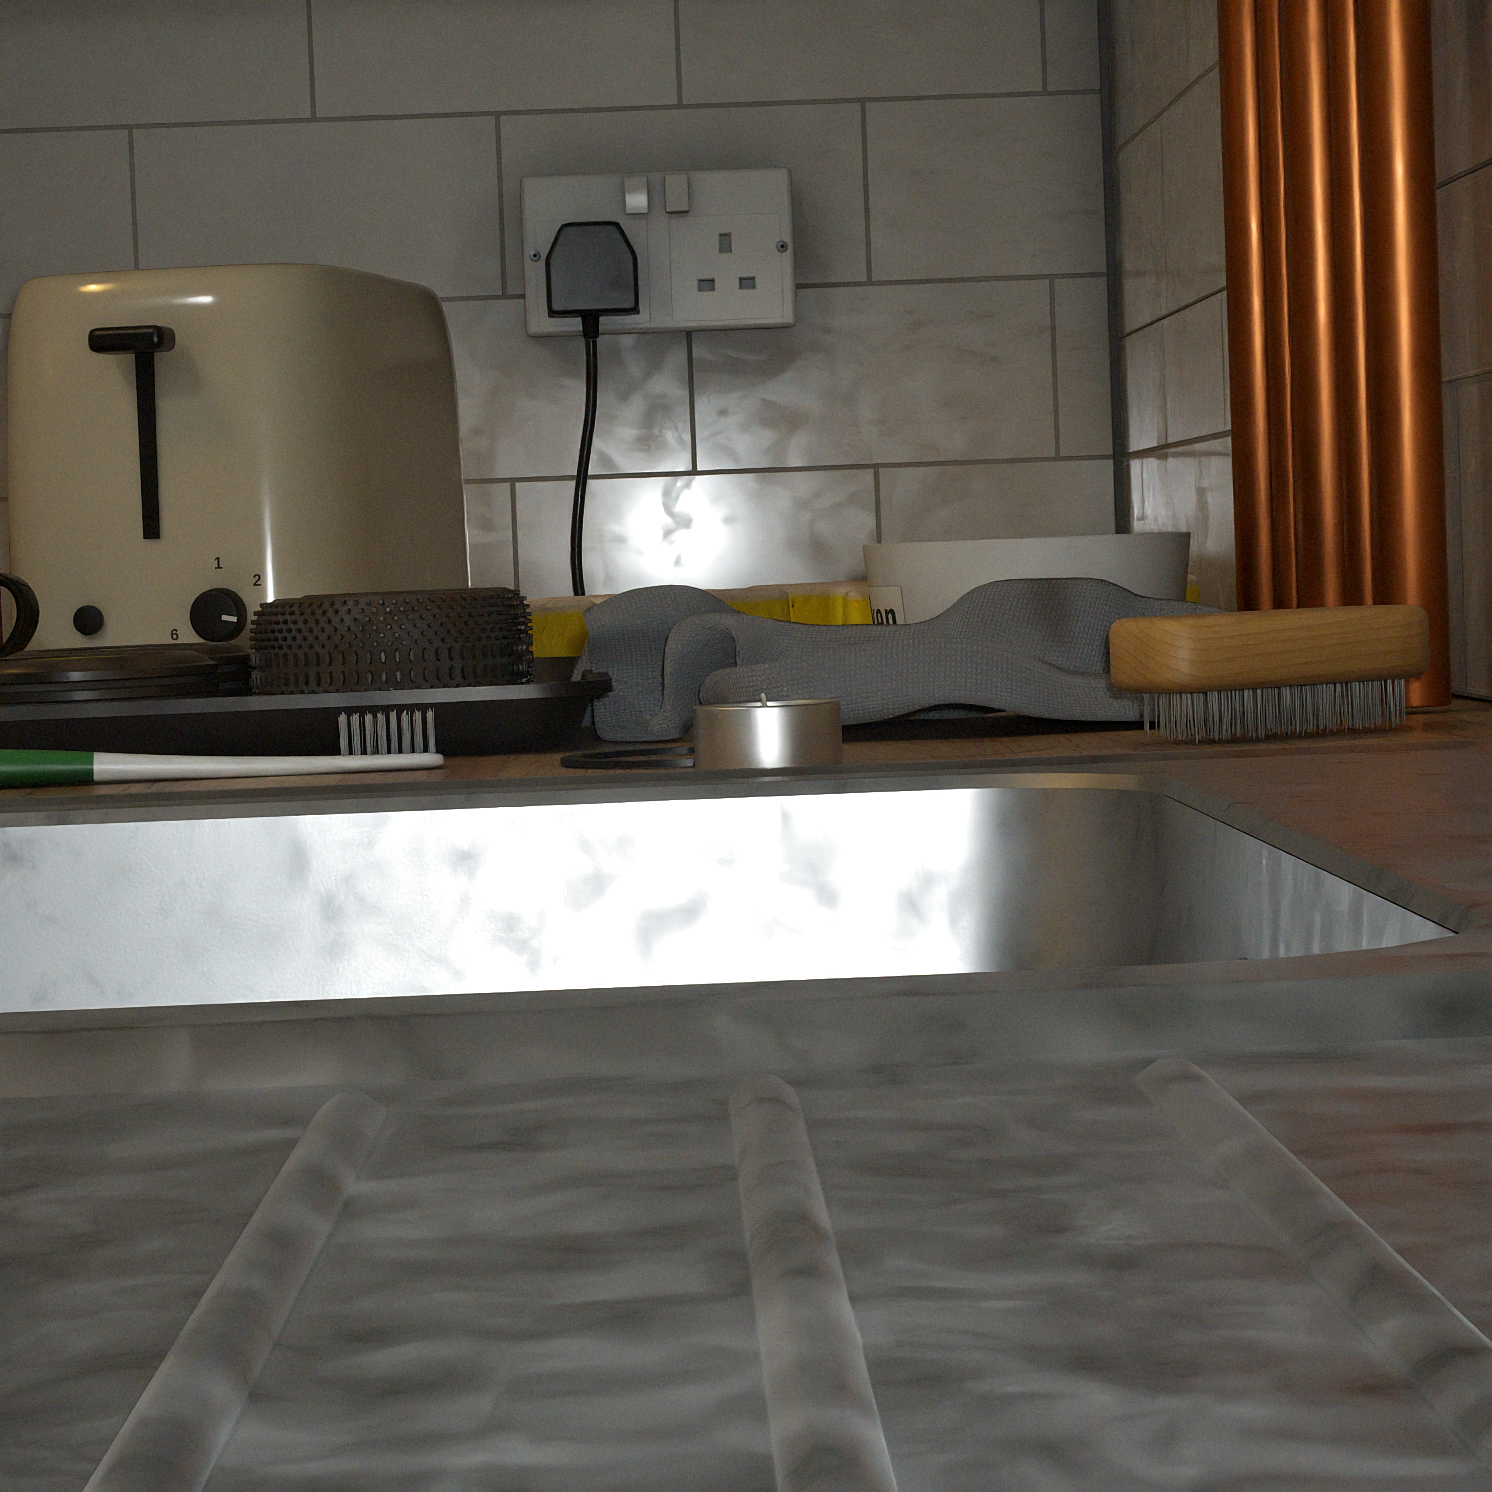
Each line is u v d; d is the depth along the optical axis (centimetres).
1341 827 69.1
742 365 210.5
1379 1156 36.6
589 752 111.2
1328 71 127.7
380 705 111.3
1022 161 210.4
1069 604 114.9
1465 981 45.7
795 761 96.9
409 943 89.1
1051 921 88.6
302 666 117.1
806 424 210.8
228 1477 25.4
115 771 104.1
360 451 169.4
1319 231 128.0
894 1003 45.6
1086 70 210.2
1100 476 211.3
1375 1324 28.3
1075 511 211.3
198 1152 39.8
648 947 89.2
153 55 209.0
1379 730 106.4
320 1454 26.0
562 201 206.3
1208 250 175.3
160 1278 32.7
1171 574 137.2
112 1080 44.8
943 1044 45.0
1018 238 210.6
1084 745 104.6
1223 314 171.5
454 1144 39.7
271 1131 41.1
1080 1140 38.3
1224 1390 26.9
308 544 166.3
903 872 89.4
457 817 89.2
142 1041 45.3
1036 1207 34.6
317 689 116.8
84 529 166.9
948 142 210.2
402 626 116.2
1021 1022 45.3
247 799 90.6
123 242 209.5
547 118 209.7
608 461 210.6
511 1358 28.9
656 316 206.7
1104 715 111.5
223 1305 30.0
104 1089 44.6
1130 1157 37.1
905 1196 35.4
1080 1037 45.0
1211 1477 24.4
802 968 89.3
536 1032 45.3
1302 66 127.9
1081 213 210.6
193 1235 34.8
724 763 97.2
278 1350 29.5
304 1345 29.7
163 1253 33.9
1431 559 114.6
